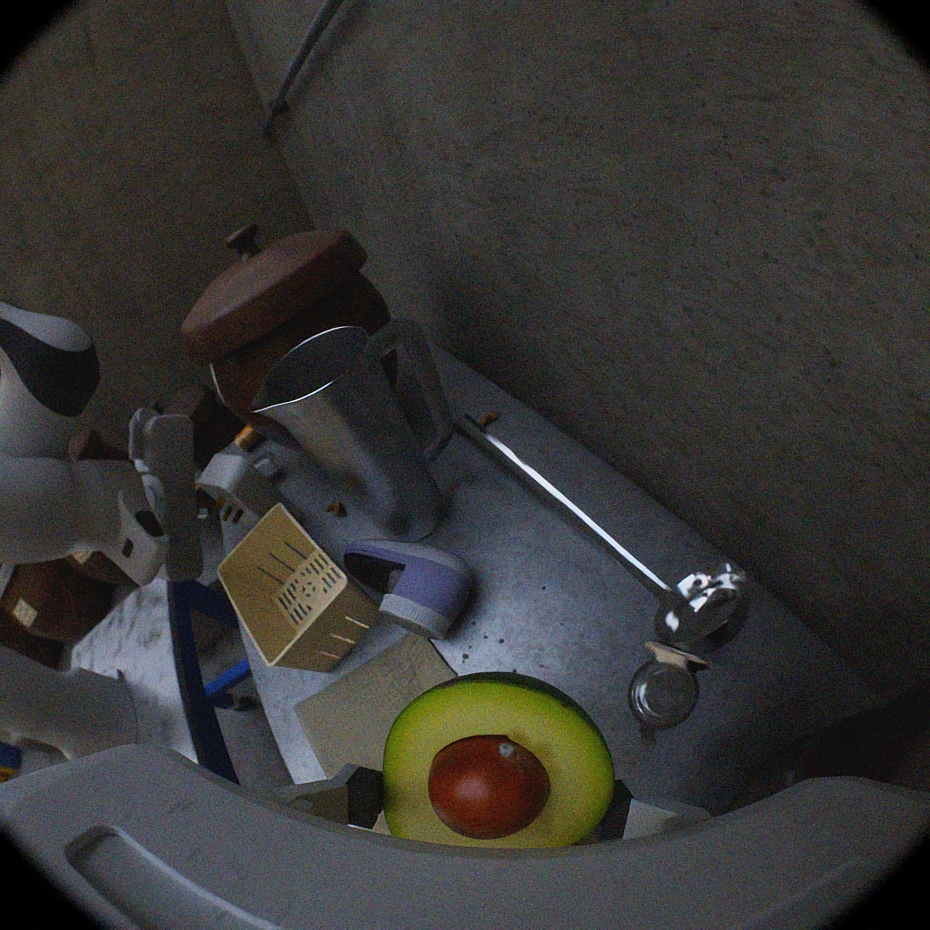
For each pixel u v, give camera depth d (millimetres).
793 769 80
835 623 203
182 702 269
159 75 357
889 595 137
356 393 218
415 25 184
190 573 314
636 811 62
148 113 425
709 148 128
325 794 66
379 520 318
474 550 335
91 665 304
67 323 156
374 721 239
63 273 522
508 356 517
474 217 366
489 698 82
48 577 517
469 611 296
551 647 259
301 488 446
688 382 267
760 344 186
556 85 167
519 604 290
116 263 646
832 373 144
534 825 66
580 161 210
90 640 339
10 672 106
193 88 462
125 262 667
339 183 608
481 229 372
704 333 225
